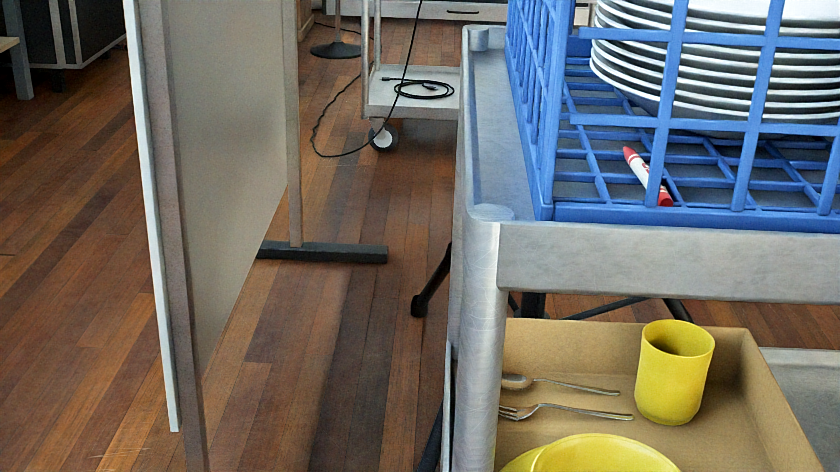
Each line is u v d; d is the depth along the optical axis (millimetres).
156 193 1176
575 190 547
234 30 1566
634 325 940
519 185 551
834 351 998
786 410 818
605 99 694
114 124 3139
